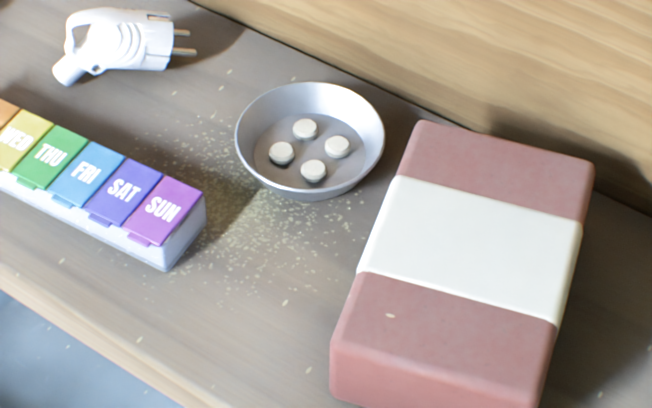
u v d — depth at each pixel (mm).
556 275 538
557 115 626
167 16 681
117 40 660
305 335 580
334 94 666
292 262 609
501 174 579
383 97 688
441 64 652
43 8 738
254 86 693
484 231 555
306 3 683
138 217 594
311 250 614
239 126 644
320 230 623
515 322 522
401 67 674
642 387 562
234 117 676
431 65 658
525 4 584
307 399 556
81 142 627
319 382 563
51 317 612
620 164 623
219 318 586
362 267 541
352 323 521
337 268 607
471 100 659
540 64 607
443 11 622
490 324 521
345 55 696
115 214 595
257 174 621
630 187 631
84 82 694
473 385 503
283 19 706
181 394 576
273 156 644
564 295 534
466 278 537
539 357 510
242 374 565
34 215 627
